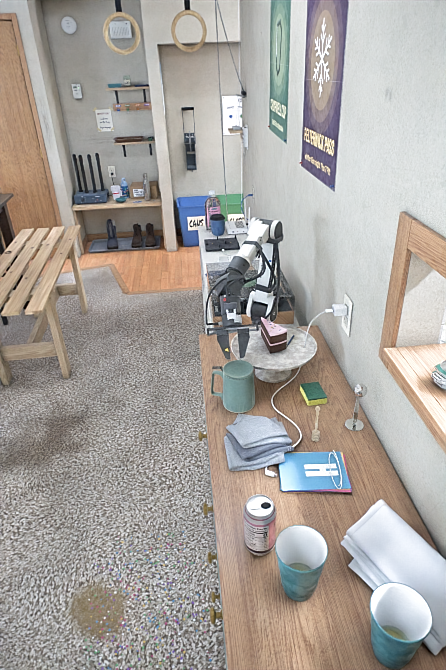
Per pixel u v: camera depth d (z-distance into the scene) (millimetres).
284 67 1996
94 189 4800
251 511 926
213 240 2853
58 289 3700
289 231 2167
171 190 4873
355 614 865
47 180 4499
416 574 856
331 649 816
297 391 1443
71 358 3235
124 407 2758
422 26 873
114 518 2090
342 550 977
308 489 1106
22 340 3469
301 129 1805
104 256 4905
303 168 1822
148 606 1748
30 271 2968
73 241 3458
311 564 915
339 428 1294
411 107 939
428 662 793
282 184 2238
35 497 2207
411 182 964
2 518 2111
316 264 1746
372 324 1240
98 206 4733
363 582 917
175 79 4610
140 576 1851
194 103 4732
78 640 1654
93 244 5212
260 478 1151
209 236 2969
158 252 4952
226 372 1327
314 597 895
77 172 4761
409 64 933
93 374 3060
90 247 5070
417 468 1043
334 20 1337
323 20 1434
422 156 911
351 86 1252
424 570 856
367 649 814
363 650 813
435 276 1021
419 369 1024
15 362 3215
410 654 750
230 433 1292
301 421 1324
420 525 1022
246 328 1363
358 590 903
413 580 851
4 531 2051
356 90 1220
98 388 2927
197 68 4581
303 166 1813
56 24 4295
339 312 1406
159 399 2811
